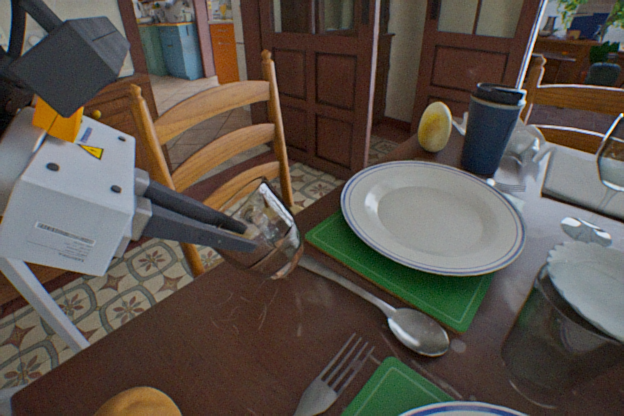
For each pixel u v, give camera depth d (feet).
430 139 1.846
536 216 1.349
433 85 6.995
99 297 3.944
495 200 1.342
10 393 2.291
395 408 0.703
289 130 6.828
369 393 0.741
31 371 3.046
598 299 0.903
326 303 1.018
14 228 0.412
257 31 6.408
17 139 0.446
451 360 0.816
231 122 9.483
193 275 2.371
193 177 2.216
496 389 0.735
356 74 5.053
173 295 1.054
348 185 1.472
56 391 0.757
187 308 1.008
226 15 10.963
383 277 1.077
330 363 0.825
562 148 1.974
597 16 9.330
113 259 4.581
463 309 0.938
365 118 5.320
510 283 1.033
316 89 5.853
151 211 0.610
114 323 3.603
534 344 0.830
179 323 0.957
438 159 1.862
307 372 0.817
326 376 0.804
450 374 0.782
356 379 0.793
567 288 0.916
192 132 8.926
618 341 0.817
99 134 0.651
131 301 3.903
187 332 0.929
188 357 0.857
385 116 8.880
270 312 0.994
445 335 0.856
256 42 6.580
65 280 4.190
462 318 0.910
